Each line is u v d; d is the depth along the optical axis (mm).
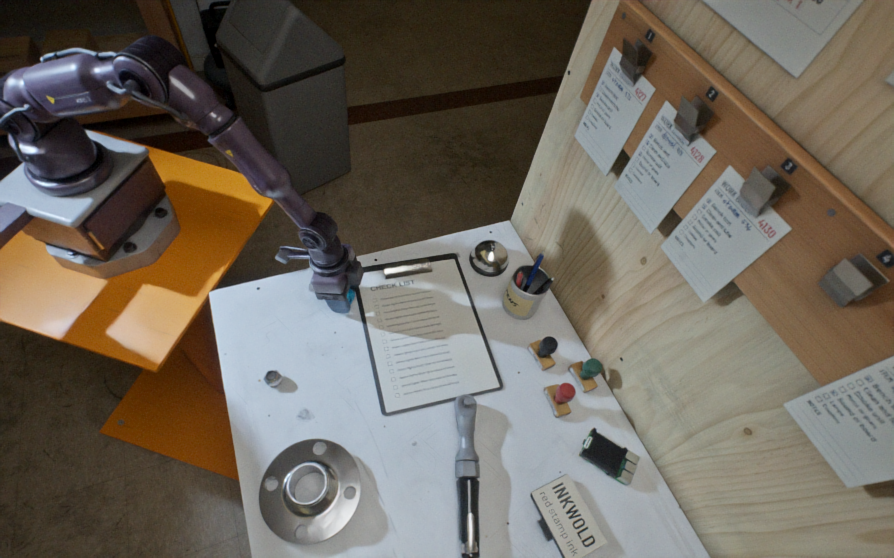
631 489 782
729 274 550
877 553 495
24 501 1458
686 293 647
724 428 646
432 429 803
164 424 1611
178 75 586
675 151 576
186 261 966
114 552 1410
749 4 472
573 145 796
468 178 2433
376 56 2943
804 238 461
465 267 997
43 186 787
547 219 933
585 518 734
